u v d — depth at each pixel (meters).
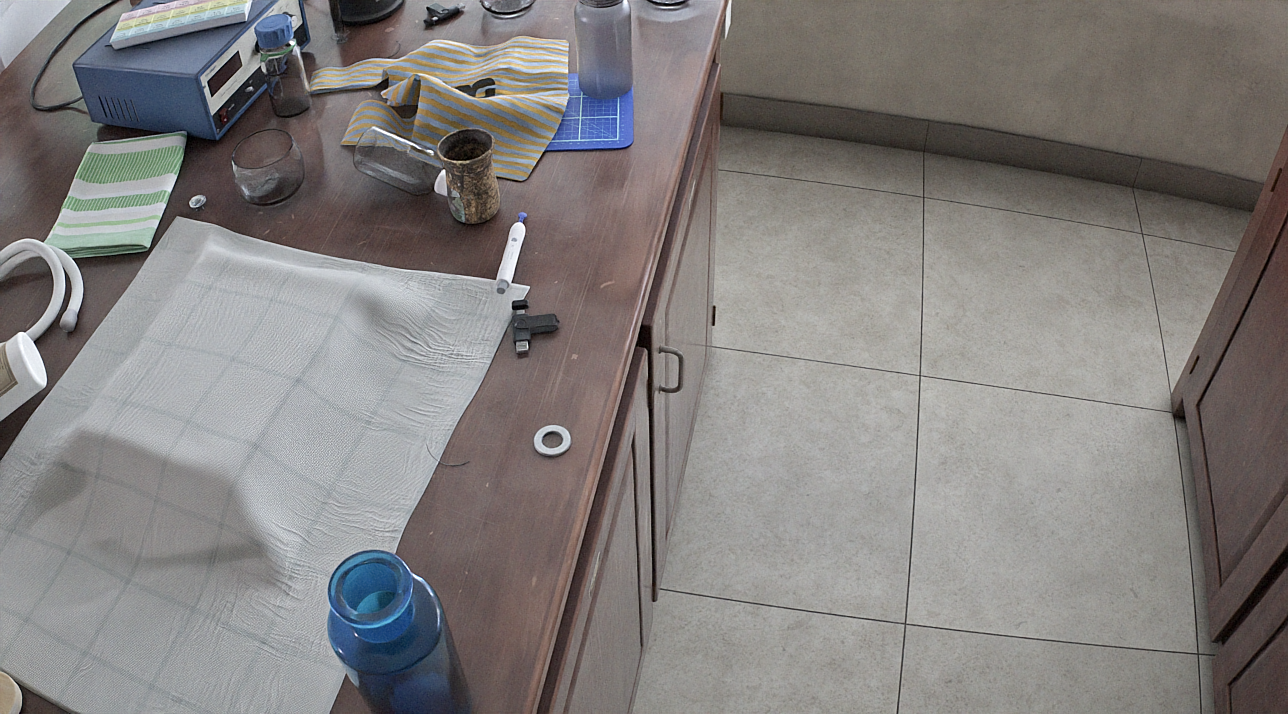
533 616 0.952
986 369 2.304
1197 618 1.878
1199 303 2.430
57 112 1.519
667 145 1.384
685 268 1.594
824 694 1.828
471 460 1.065
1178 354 2.322
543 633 0.941
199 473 1.002
